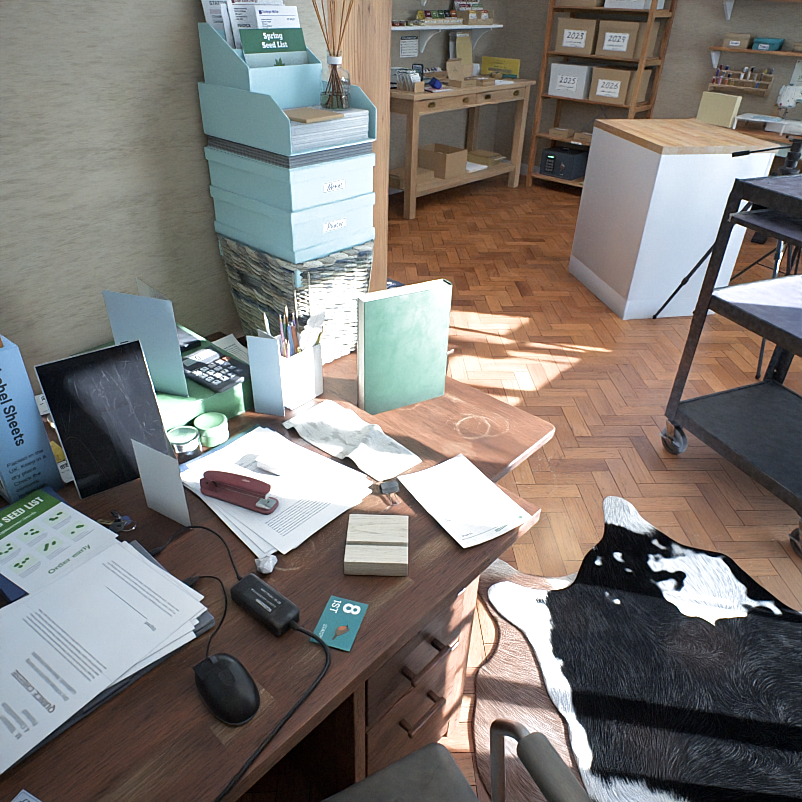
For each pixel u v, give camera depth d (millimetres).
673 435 2533
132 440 1052
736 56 4871
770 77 4769
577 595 1950
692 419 2432
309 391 1424
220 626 927
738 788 1486
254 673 865
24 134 1219
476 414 1478
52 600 924
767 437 2357
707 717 1631
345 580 1005
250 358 1319
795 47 4490
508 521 1121
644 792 1473
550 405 2859
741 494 2382
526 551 2108
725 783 1495
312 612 952
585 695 1672
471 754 1543
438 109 4862
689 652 1791
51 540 1027
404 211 5101
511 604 1914
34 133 1230
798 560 2109
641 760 1534
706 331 3540
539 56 5896
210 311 1689
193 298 1635
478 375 3064
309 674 866
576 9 5313
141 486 1177
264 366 1322
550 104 6001
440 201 5560
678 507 2311
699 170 3233
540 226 5046
